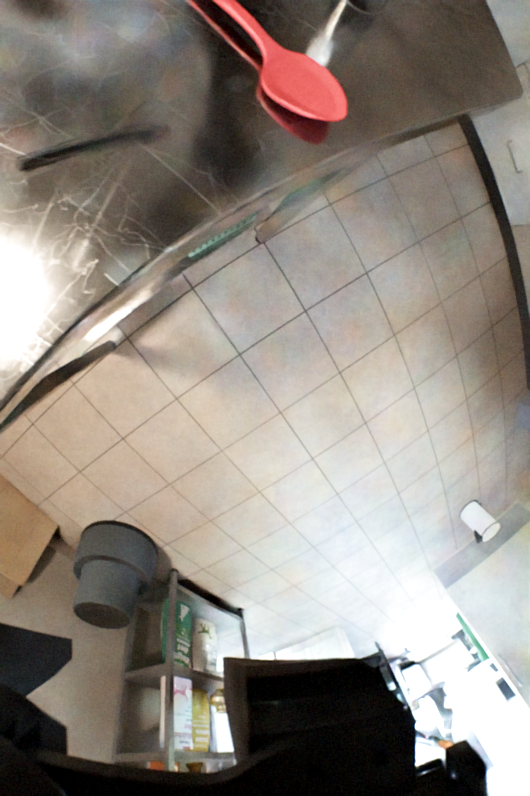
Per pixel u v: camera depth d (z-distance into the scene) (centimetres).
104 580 98.4
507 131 62.6
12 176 8.6
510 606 139.2
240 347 104.5
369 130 10.7
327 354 111.7
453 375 128.1
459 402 135.6
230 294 96.7
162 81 8.4
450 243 102.1
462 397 134.8
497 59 9.0
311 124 10.3
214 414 112.5
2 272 10.2
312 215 90.5
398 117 10.5
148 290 69.8
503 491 184.2
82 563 105.5
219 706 99.6
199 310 96.8
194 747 79.1
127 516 124.0
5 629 5.8
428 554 191.2
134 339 96.0
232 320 100.3
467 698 283.2
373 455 136.1
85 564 106.2
